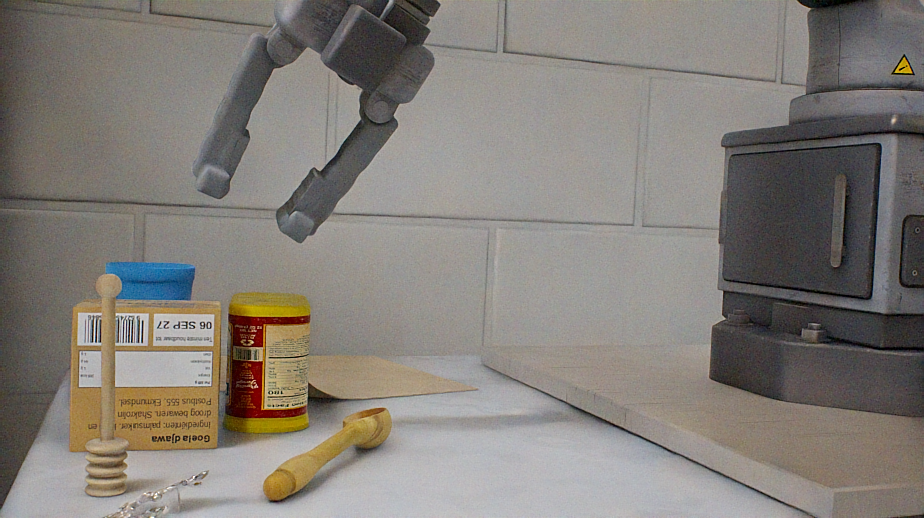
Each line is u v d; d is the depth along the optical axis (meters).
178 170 0.964
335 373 0.811
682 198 1.168
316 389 0.690
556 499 0.477
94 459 0.447
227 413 0.599
